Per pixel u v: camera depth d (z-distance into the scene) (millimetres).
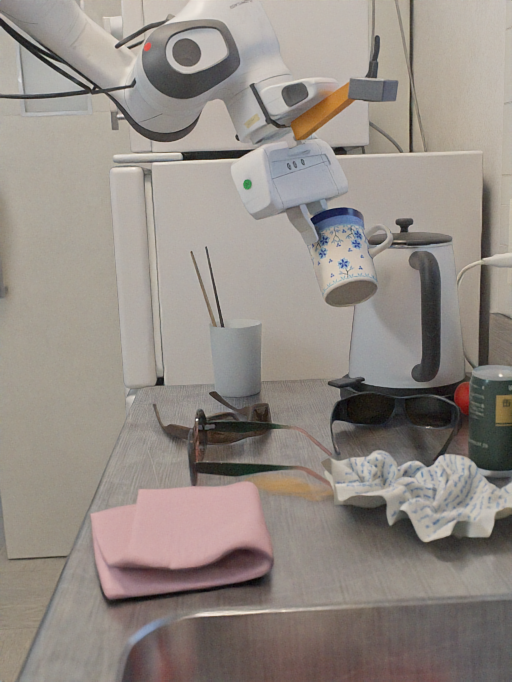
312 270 1201
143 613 554
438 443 888
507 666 569
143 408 1074
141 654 531
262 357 1225
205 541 608
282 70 893
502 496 700
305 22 1137
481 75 1234
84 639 525
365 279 895
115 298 2244
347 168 1172
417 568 604
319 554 633
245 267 1195
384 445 888
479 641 565
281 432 948
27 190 2174
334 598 565
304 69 1150
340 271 896
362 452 868
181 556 590
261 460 854
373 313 1015
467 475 716
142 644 533
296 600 564
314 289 1207
